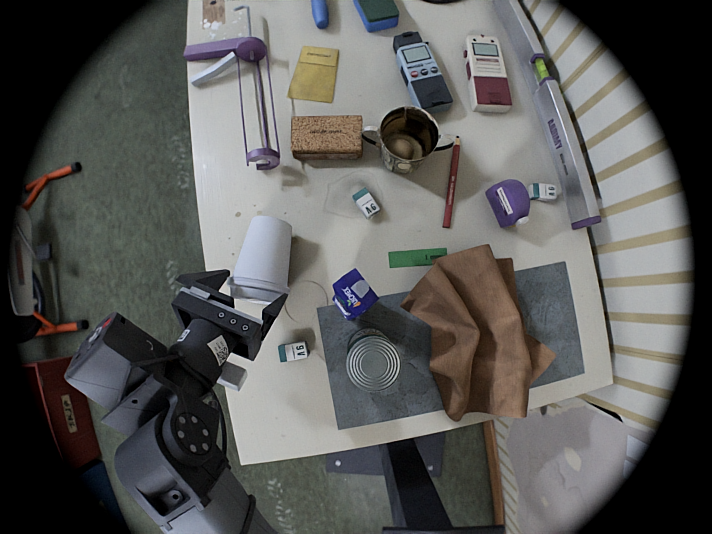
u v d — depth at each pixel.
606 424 0.549
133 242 1.311
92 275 1.299
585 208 0.464
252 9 0.539
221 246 0.503
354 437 0.481
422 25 0.536
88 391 0.220
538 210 0.509
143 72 1.377
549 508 0.783
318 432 0.481
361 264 0.502
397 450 0.892
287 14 0.538
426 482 0.723
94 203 1.325
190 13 0.540
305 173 0.513
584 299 0.498
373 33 0.534
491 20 0.539
